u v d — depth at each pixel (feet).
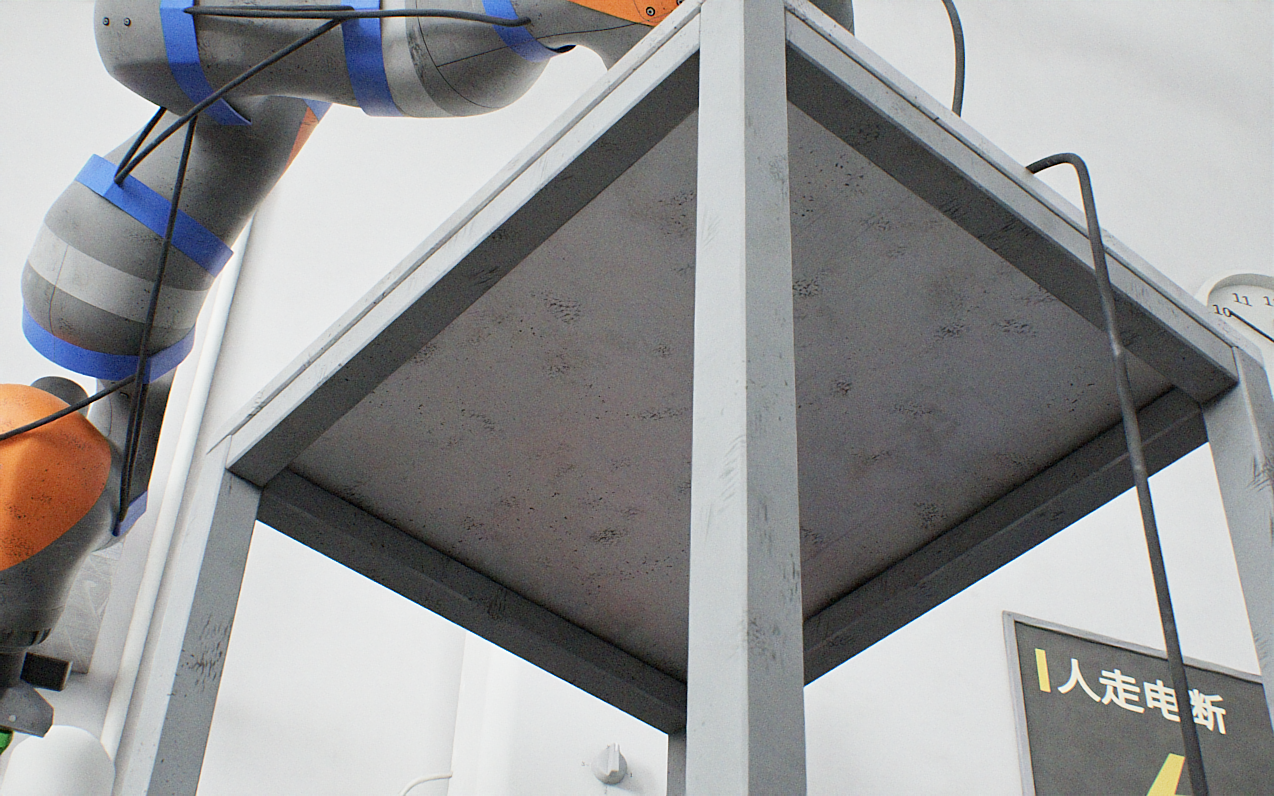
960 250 3.255
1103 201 11.358
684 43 2.920
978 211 3.085
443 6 4.477
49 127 8.919
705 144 2.688
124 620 7.360
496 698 6.971
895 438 3.576
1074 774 8.405
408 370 3.497
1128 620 9.153
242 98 4.882
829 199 3.188
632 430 3.586
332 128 9.554
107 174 4.991
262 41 4.660
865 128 2.978
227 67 4.705
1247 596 3.083
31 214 8.537
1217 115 12.417
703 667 2.079
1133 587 9.311
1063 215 3.197
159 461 7.896
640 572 3.870
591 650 3.974
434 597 3.811
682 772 4.010
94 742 5.904
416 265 3.321
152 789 3.112
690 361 3.457
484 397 3.538
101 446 5.278
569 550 3.830
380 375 3.387
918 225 3.220
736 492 2.197
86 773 5.802
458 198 9.525
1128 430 2.711
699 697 2.058
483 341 3.440
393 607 7.809
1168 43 12.808
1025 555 9.208
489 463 3.662
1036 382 3.464
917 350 3.419
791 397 2.357
